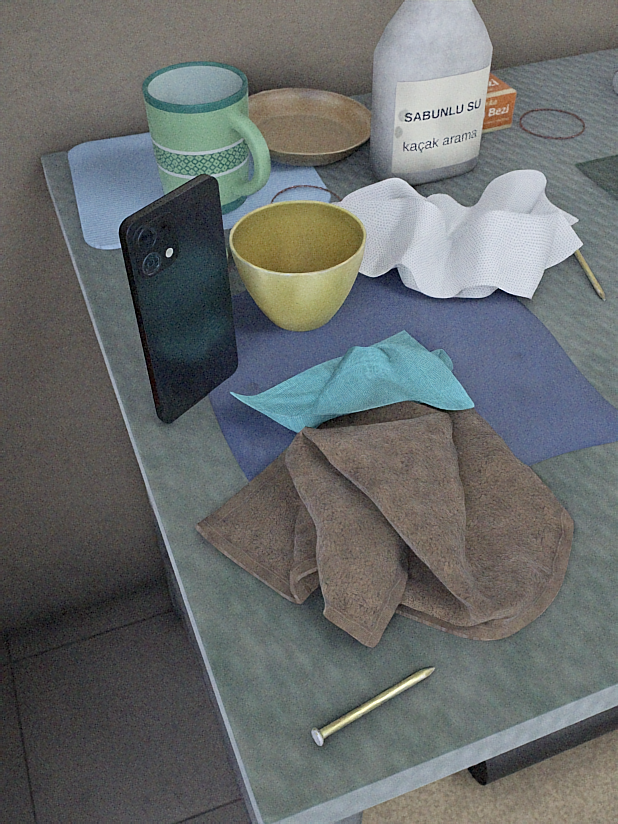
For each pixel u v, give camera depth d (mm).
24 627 1387
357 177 826
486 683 450
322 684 451
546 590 485
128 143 877
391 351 617
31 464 1159
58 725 1267
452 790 1014
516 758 974
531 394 604
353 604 459
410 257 669
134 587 1421
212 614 483
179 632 1376
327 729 426
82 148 872
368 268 704
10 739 1253
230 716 440
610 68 997
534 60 1023
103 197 802
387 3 909
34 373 1062
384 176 801
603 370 622
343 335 655
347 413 548
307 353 641
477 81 754
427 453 512
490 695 445
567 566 501
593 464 558
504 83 879
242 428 586
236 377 623
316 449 526
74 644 1364
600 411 591
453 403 577
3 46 800
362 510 493
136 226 483
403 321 665
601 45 1043
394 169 791
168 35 849
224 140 721
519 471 536
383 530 486
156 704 1289
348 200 742
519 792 1011
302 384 615
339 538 475
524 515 522
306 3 878
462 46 726
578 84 967
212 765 1221
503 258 673
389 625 476
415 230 686
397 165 788
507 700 443
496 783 1019
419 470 503
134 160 851
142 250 493
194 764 1222
